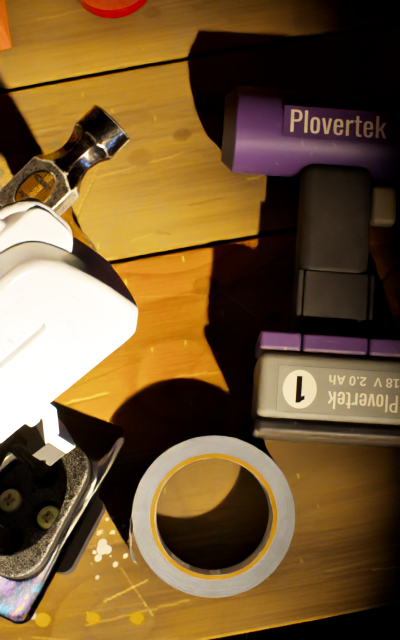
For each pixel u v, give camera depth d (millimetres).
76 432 637
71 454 626
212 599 958
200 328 975
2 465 636
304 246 928
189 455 920
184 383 971
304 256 927
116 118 988
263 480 919
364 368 898
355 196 931
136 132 988
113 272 556
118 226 981
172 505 964
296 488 966
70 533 614
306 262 925
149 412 969
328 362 899
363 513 965
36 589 604
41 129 987
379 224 946
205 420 969
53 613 954
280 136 927
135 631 955
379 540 964
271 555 914
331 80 994
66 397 969
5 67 990
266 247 981
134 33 994
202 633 956
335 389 896
